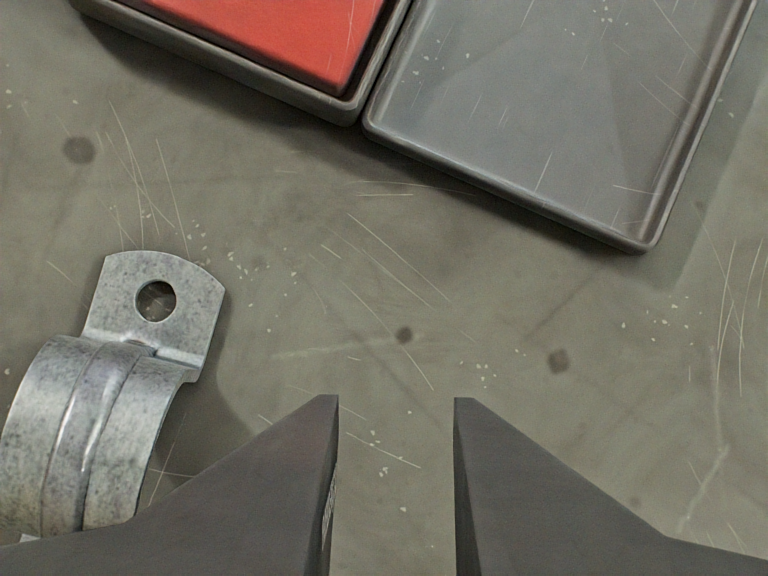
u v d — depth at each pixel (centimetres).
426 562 24.6
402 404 25.0
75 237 25.1
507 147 25.5
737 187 25.9
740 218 25.8
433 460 24.9
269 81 24.3
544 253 25.5
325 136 25.7
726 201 25.9
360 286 25.3
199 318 24.7
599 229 24.7
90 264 25.1
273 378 24.9
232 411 24.8
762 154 26.1
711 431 25.2
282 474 11.3
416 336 25.2
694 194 25.9
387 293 25.3
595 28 25.9
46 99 25.5
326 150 25.6
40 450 20.6
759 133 26.1
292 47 24.4
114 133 25.5
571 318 25.4
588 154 25.5
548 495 10.9
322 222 25.4
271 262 25.3
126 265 24.8
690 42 26.0
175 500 10.6
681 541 9.9
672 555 9.6
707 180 25.9
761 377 25.4
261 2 24.5
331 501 13.0
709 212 25.8
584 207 25.4
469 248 25.5
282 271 25.2
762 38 26.4
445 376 25.1
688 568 9.3
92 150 25.4
